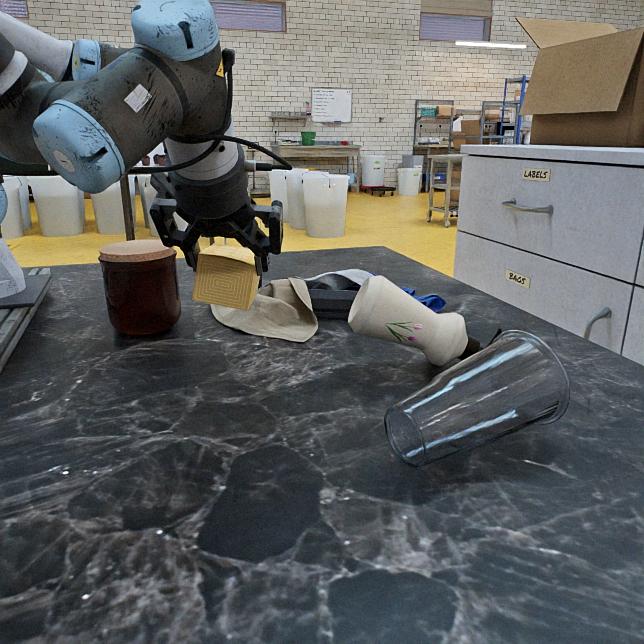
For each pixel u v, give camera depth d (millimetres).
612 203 997
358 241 6039
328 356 699
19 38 749
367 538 385
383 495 431
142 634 311
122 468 464
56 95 395
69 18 8957
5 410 561
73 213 6272
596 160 1017
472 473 459
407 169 10429
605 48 1205
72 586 344
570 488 440
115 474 456
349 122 10783
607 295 1028
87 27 9066
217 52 428
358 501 424
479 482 447
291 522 401
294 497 428
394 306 623
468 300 935
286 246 5762
